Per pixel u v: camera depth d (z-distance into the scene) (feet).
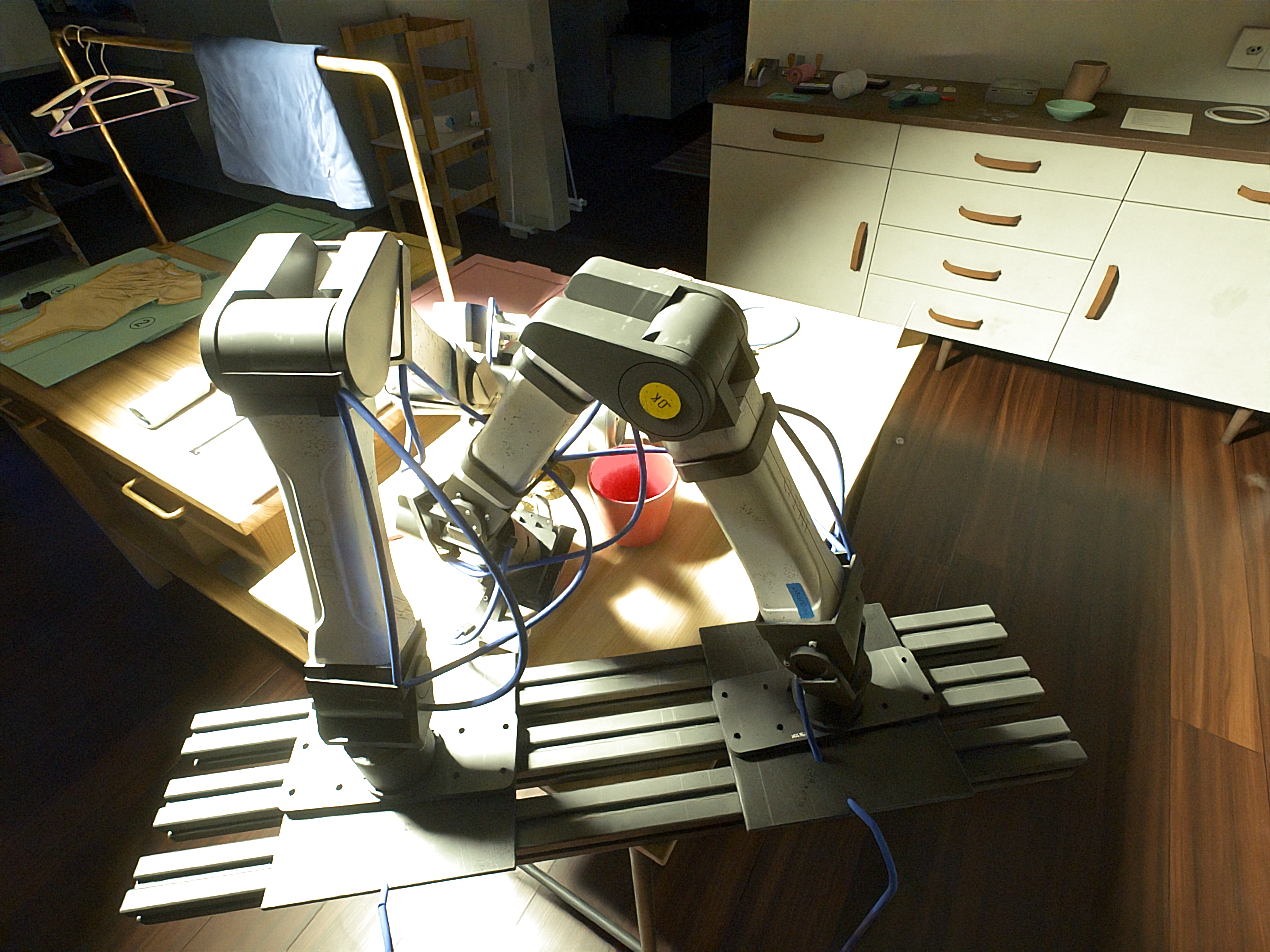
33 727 4.709
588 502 2.885
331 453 1.351
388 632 1.471
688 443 1.363
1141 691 4.612
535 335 1.274
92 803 4.297
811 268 7.424
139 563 5.390
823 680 1.689
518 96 9.664
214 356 1.269
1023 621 5.069
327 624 1.525
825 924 3.662
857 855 3.912
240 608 4.461
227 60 3.169
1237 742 4.326
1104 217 5.726
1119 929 3.597
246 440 2.825
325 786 1.828
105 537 6.091
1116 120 5.659
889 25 6.950
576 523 2.793
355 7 9.610
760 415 1.419
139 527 5.071
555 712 2.107
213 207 12.458
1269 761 4.229
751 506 1.458
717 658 2.119
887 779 1.820
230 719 2.043
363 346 1.327
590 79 14.870
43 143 14.262
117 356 3.700
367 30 9.308
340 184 3.221
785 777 1.833
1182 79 6.045
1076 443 6.582
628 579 2.561
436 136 9.418
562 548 2.410
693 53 14.551
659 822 1.776
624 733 1.988
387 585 1.415
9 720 4.756
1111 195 5.609
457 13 9.534
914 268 6.831
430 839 1.747
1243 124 5.453
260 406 1.320
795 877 3.838
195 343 3.777
